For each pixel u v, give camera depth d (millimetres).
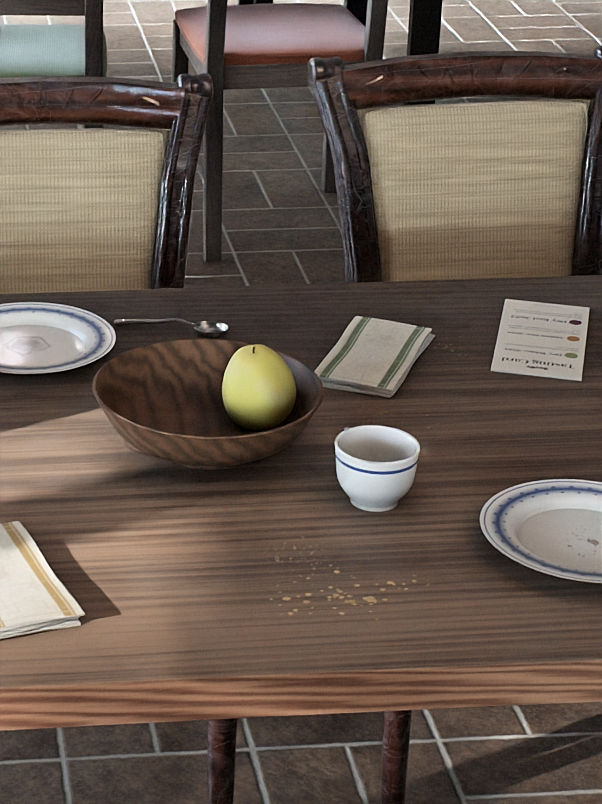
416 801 2934
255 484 2174
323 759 3020
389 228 3013
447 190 3013
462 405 2348
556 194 3040
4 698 1837
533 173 3029
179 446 2132
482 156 3013
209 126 4641
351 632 1917
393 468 2088
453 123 3002
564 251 3057
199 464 2153
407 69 2999
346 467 2104
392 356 2438
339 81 2979
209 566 2022
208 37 4572
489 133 3010
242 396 2215
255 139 5518
